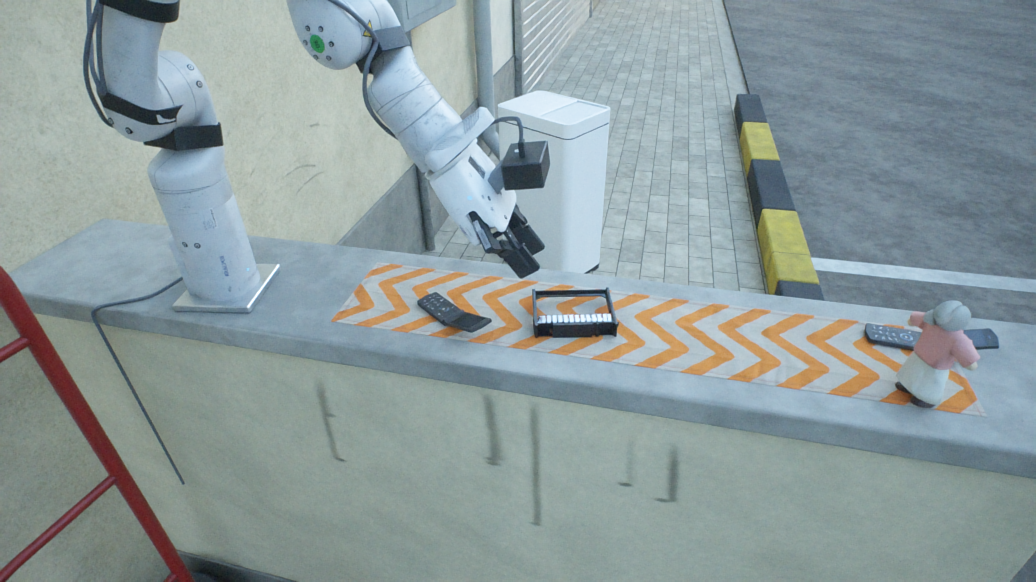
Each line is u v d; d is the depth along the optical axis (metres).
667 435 0.741
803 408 0.655
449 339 0.775
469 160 0.669
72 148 1.034
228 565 1.301
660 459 0.769
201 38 1.290
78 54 1.025
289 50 1.595
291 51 1.604
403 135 0.648
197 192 0.755
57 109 1.000
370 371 0.819
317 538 1.135
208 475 1.106
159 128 0.693
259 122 1.510
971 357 0.581
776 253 2.364
